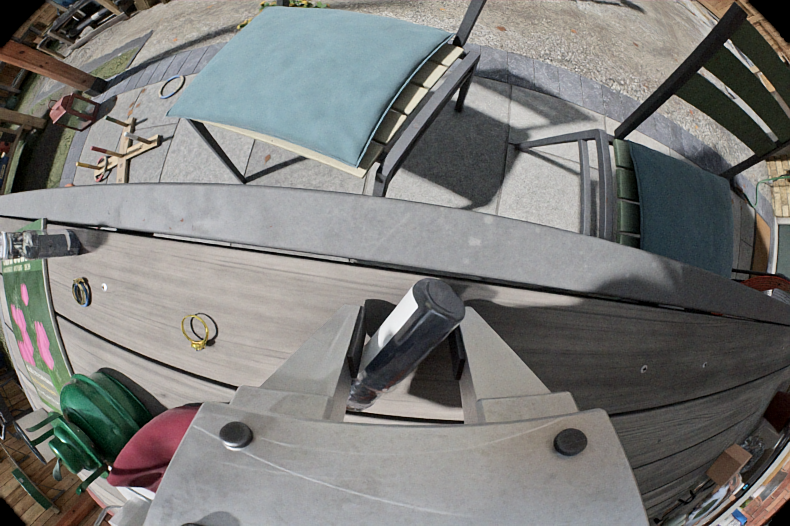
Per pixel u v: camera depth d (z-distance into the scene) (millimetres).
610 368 134
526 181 834
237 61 311
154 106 772
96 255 125
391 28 310
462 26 315
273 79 316
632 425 143
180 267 126
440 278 128
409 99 378
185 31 702
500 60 766
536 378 74
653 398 139
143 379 136
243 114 337
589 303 129
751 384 147
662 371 136
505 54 761
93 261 125
